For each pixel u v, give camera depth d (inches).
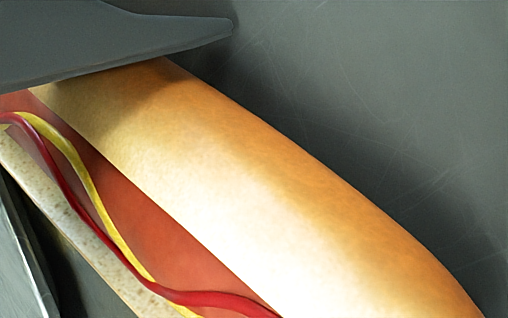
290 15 4.22
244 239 3.46
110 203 4.44
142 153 4.04
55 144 4.87
